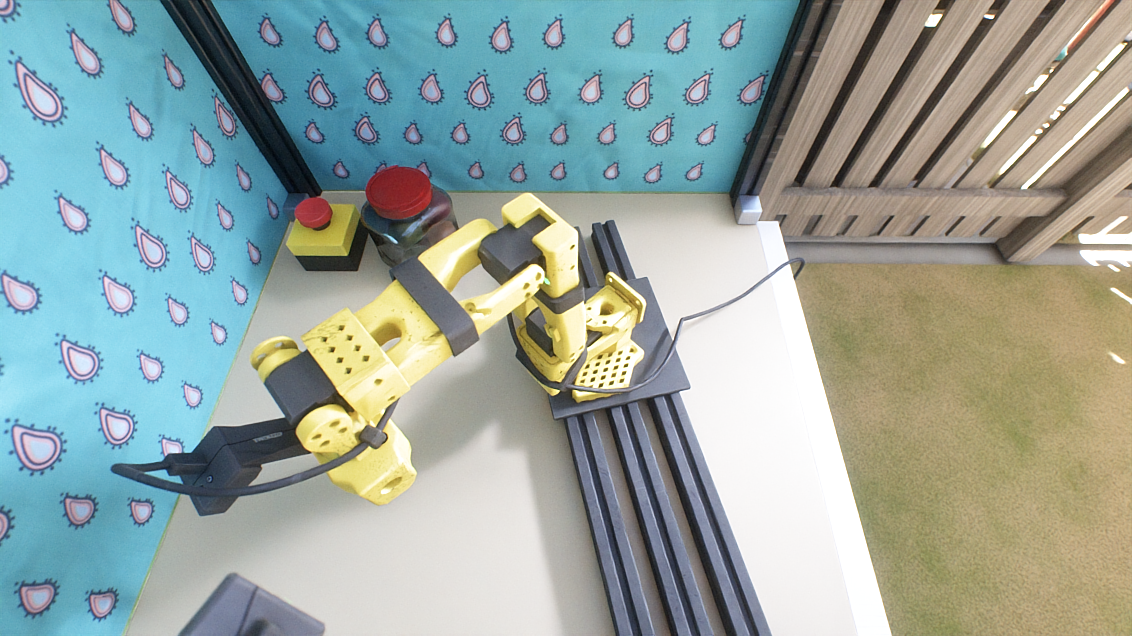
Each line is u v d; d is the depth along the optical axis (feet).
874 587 1.493
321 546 1.546
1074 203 5.057
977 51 3.946
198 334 1.699
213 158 1.764
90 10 1.314
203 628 0.491
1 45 1.111
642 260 2.124
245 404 1.789
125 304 1.422
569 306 1.119
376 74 1.833
